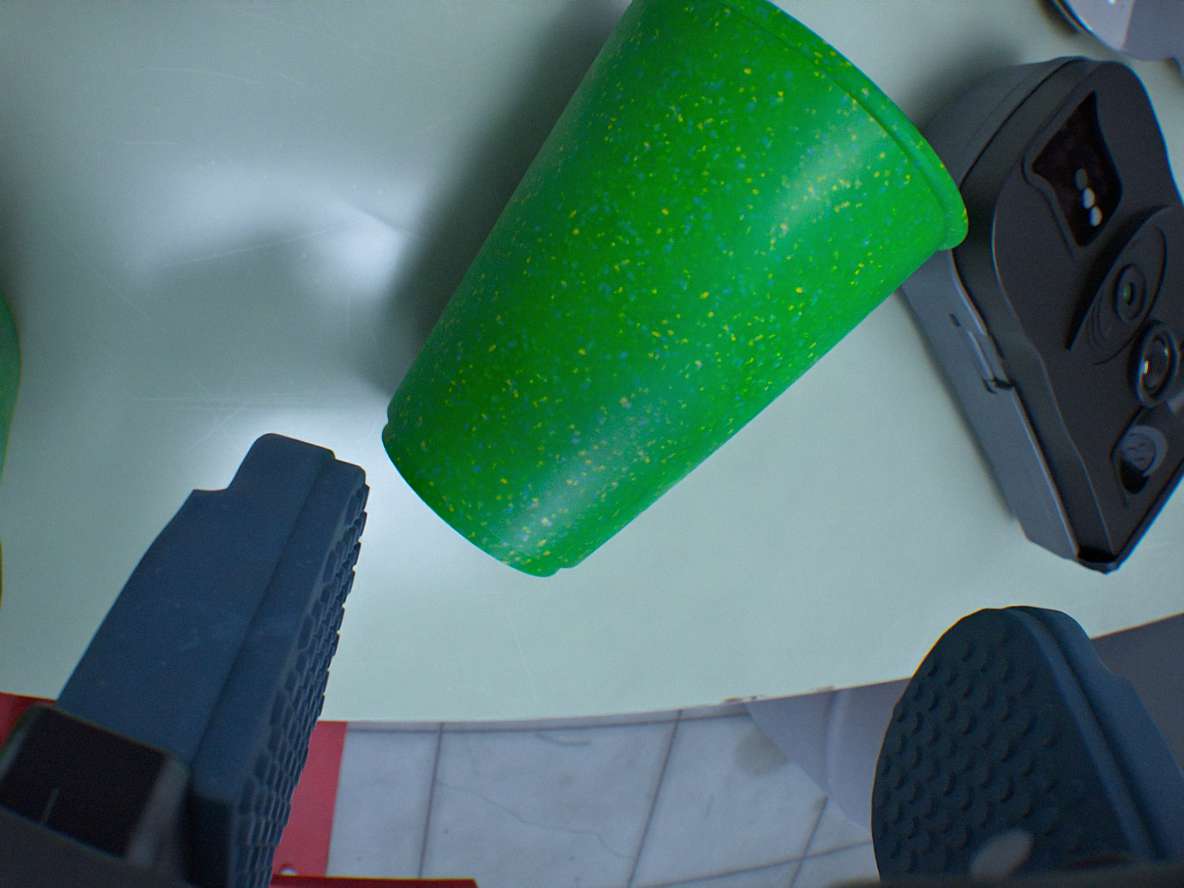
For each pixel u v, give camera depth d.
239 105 0.192
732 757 1.217
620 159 0.160
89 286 0.188
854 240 0.155
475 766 1.092
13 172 0.179
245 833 0.053
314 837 1.028
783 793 1.266
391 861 1.081
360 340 0.208
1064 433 0.218
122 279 0.190
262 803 0.058
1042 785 0.073
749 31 0.150
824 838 1.321
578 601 0.236
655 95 0.158
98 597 0.198
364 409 0.211
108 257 0.188
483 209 0.212
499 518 0.169
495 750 1.096
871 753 0.855
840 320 0.167
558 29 0.211
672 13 0.160
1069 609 0.306
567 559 0.179
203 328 0.197
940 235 0.166
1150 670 0.623
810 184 0.150
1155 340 0.223
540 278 0.165
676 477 0.178
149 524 0.200
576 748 1.132
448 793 1.087
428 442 0.173
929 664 0.104
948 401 0.265
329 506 0.079
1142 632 0.659
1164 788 0.063
